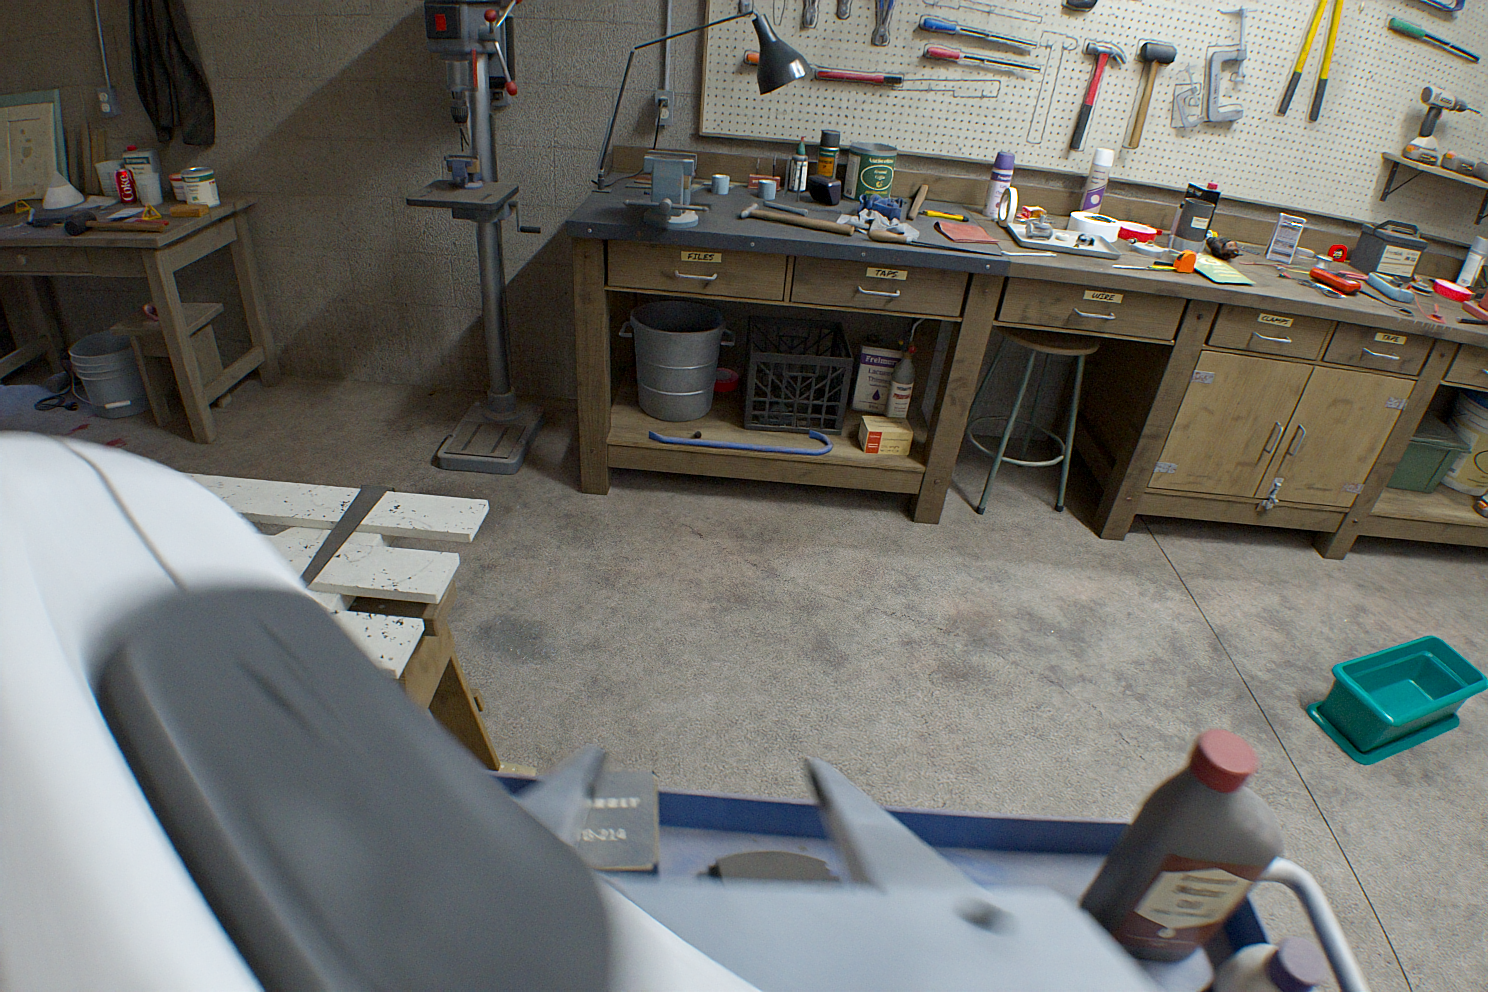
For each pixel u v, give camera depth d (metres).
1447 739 1.918
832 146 2.479
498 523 2.434
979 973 0.105
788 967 0.105
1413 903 1.503
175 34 2.376
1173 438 2.393
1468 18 2.150
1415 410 2.284
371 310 3.004
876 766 1.773
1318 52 2.302
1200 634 2.236
